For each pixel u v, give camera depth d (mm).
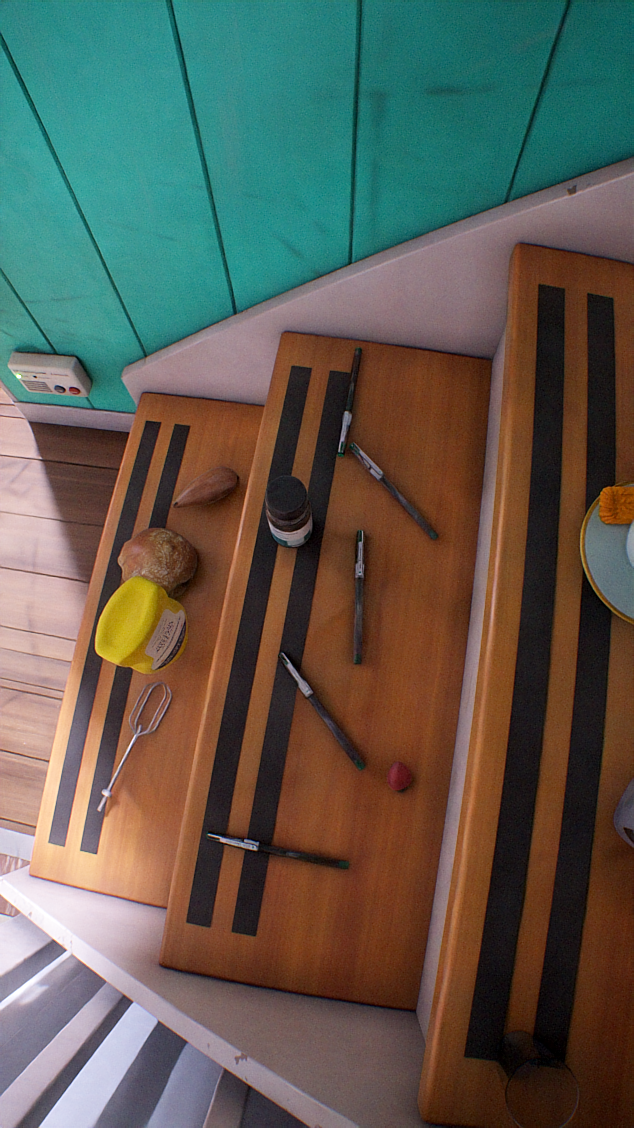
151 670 735
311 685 626
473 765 426
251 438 904
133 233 631
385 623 641
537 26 371
